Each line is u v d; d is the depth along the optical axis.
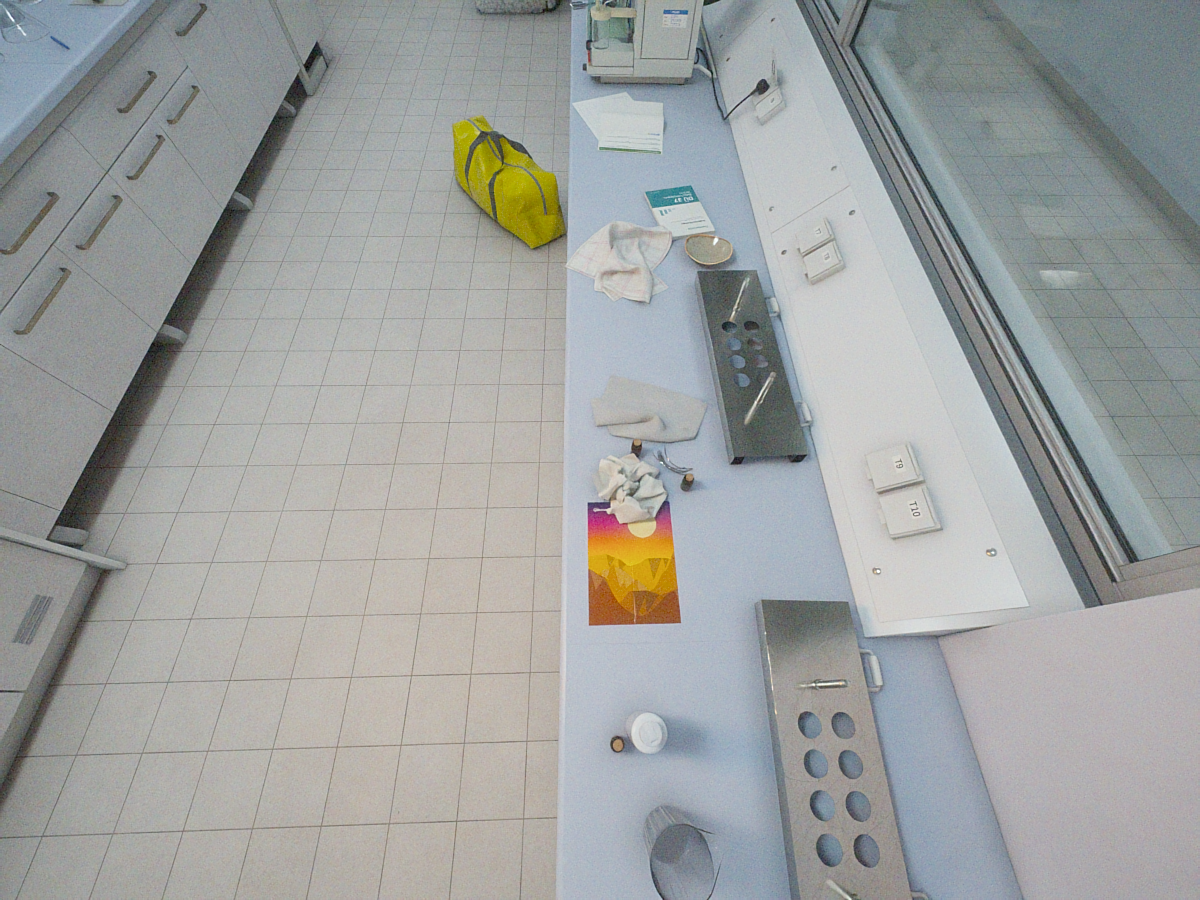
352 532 1.836
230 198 2.628
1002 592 0.752
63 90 1.672
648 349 1.158
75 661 1.605
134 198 1.966
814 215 1.250
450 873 1.372
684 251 1.324
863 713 0.765
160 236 2.084
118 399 1.891
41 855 1.369
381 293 2.422
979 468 0.828
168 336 2.193
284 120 3.117
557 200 2.471
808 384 1.098
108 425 2.029
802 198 1.297
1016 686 0.704
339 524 1.850
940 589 0.805
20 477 1.562
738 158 1.536
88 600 1.694
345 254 2.548
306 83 3.197
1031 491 0.848
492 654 1.646
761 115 1.491
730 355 1.102
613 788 0.745
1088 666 0.602
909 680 0.828
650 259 1.304
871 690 0.794
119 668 1.598
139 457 1.963
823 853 0.714
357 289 2.431
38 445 1.614
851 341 1.063
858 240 1.137
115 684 1.576
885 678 0.828
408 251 2.570
